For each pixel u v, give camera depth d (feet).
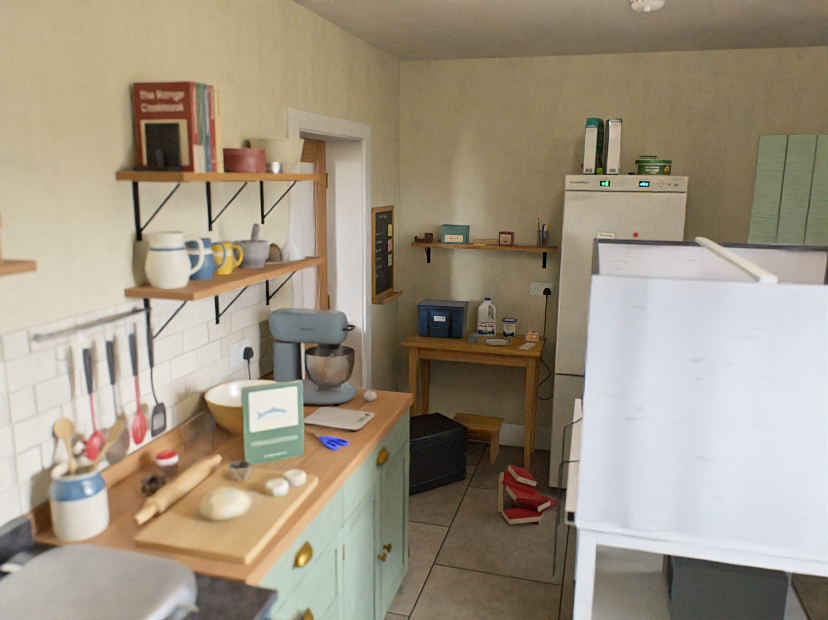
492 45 12.336
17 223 5.184
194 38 7.209
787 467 5.542
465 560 10.529
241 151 7.299
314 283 12.544
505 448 14.874
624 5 9.364
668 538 5.922
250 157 7.354
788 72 12.298
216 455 6.726
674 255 8.909
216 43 7.612
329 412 8.181
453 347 13.458
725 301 5.418
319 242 12.482
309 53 9.945
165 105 6.196
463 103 13.970
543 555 10.694
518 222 14.123
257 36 8.472
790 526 5.622
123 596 4.315
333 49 10.782
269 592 4.779
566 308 11.972
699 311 5.488
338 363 8.545
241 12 8.076
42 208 5.406
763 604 7.642
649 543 6.008
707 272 8.846
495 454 14.232
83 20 5.694
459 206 14.396
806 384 5.383
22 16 5.109
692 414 5.658
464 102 13.961
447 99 14.043
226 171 7.001
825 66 12.126
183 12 6.998
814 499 5.528
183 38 7.026
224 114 7.862
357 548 7.478
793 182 10.565
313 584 6.309
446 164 14.303
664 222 11.264
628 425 5.809
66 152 5.608
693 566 7.769
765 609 7.647
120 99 6.183
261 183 8.777
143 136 6.318
